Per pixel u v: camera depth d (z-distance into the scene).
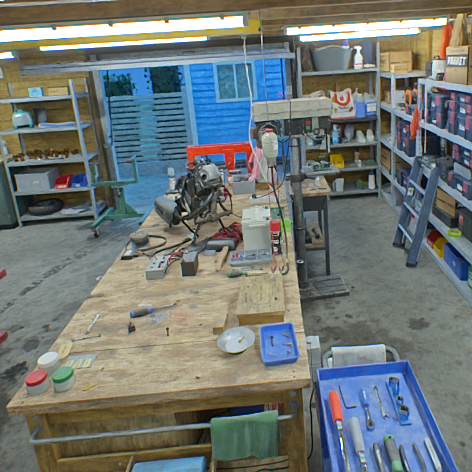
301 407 1.502
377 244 4.243
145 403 1.424
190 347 1.629
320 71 5.121
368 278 3.627
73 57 5.298
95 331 1.765
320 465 2.016
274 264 2.230
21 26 1.910
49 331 3.181
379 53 5.089
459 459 2.001
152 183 6.894
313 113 3.036
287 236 2.562
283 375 1.456
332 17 3.129
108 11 1.920
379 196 5.545
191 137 7.295
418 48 5.261
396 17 3.157
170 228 2.801
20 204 5.444
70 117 5.479
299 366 1.493
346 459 1.128
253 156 3.584
